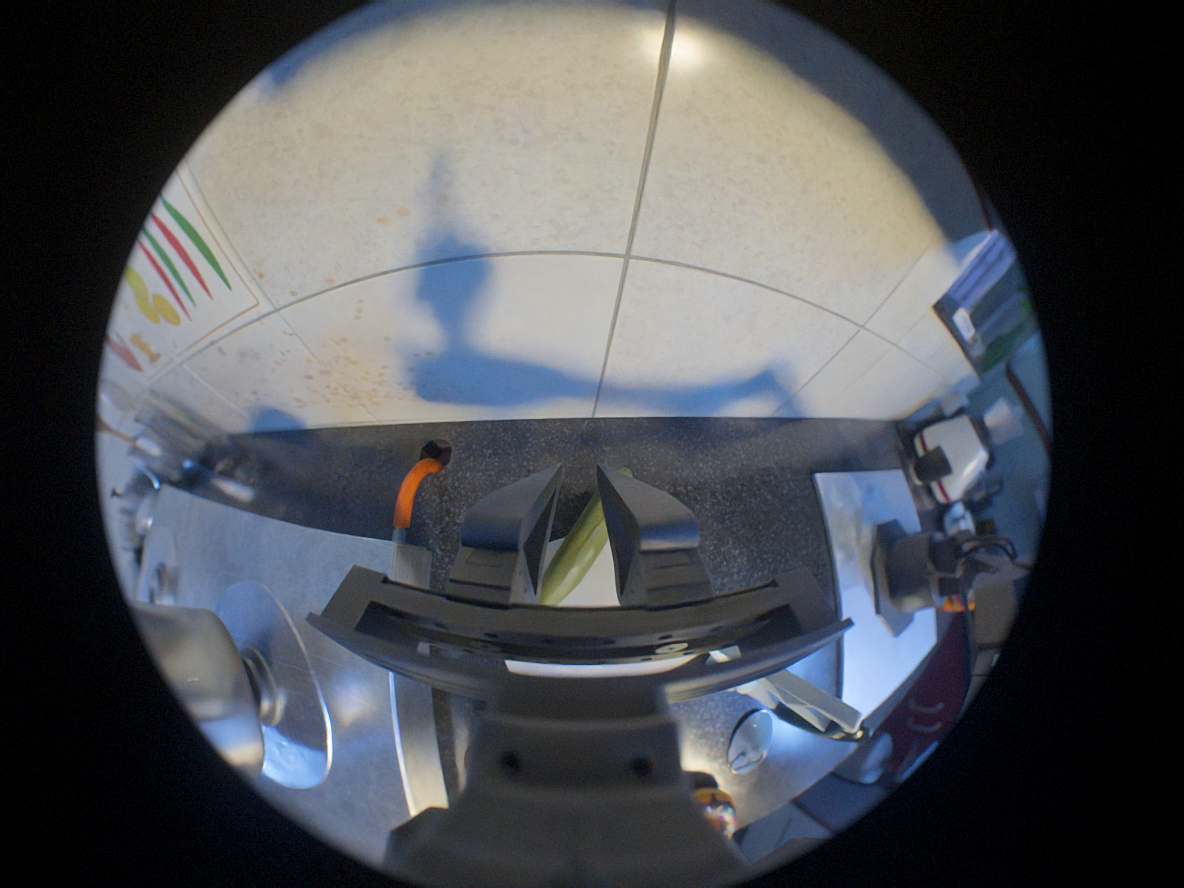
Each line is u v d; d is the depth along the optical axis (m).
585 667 0.173
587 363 0.224
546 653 0.060
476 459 0.275
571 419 0.309
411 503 0.197
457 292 0.148
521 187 0.095
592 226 0.118
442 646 0.063
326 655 0.094
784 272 0.131
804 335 0.184
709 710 0.146
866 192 0.056
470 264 0.132
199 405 0.156
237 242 0.053
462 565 0.062
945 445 0.234
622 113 0.061
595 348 0.208
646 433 0.305
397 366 0.201
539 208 0.106
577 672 0.171
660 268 0.142
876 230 0.074
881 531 0.219
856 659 0.136
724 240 0.119
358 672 0.095
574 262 0.139
